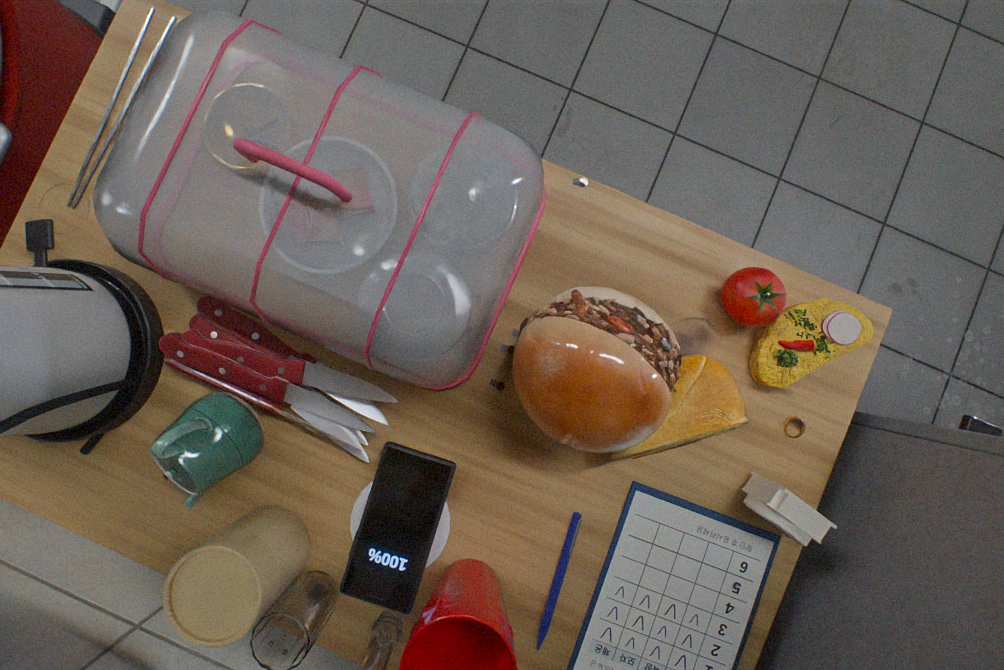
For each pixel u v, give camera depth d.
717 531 0.480
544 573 0.480
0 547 0.434
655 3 1.283
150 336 0.470
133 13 0.511
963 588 0.366
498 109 1.265
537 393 0.371
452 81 1.269
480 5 1.281
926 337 1.237
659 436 0.427
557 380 0.356
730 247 0.499
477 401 0.489
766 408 0.490
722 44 1.277
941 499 0.411
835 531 0.504
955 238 1.251
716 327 0.494
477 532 0.482
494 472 0.486
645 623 0.475
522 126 1.263
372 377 0.490
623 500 0.485
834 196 1.256
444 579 0.442
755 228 1.250
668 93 1.269
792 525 0.424
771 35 1.279
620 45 1.276
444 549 0.481
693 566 0.478
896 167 1.261
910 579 0.408
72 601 0.413
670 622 0.475
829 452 0.488
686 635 0.474
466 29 1.277
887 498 0.461
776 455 0.488
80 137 0.503
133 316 0.471
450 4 1.281
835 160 1.261
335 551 0.481
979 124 1.268
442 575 0.462
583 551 0.482
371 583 0.460
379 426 0.488
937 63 1.277
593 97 1.268
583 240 0.499
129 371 0.460
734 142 1.263
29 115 0.576
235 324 0.468
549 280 0.496
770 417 0.490
